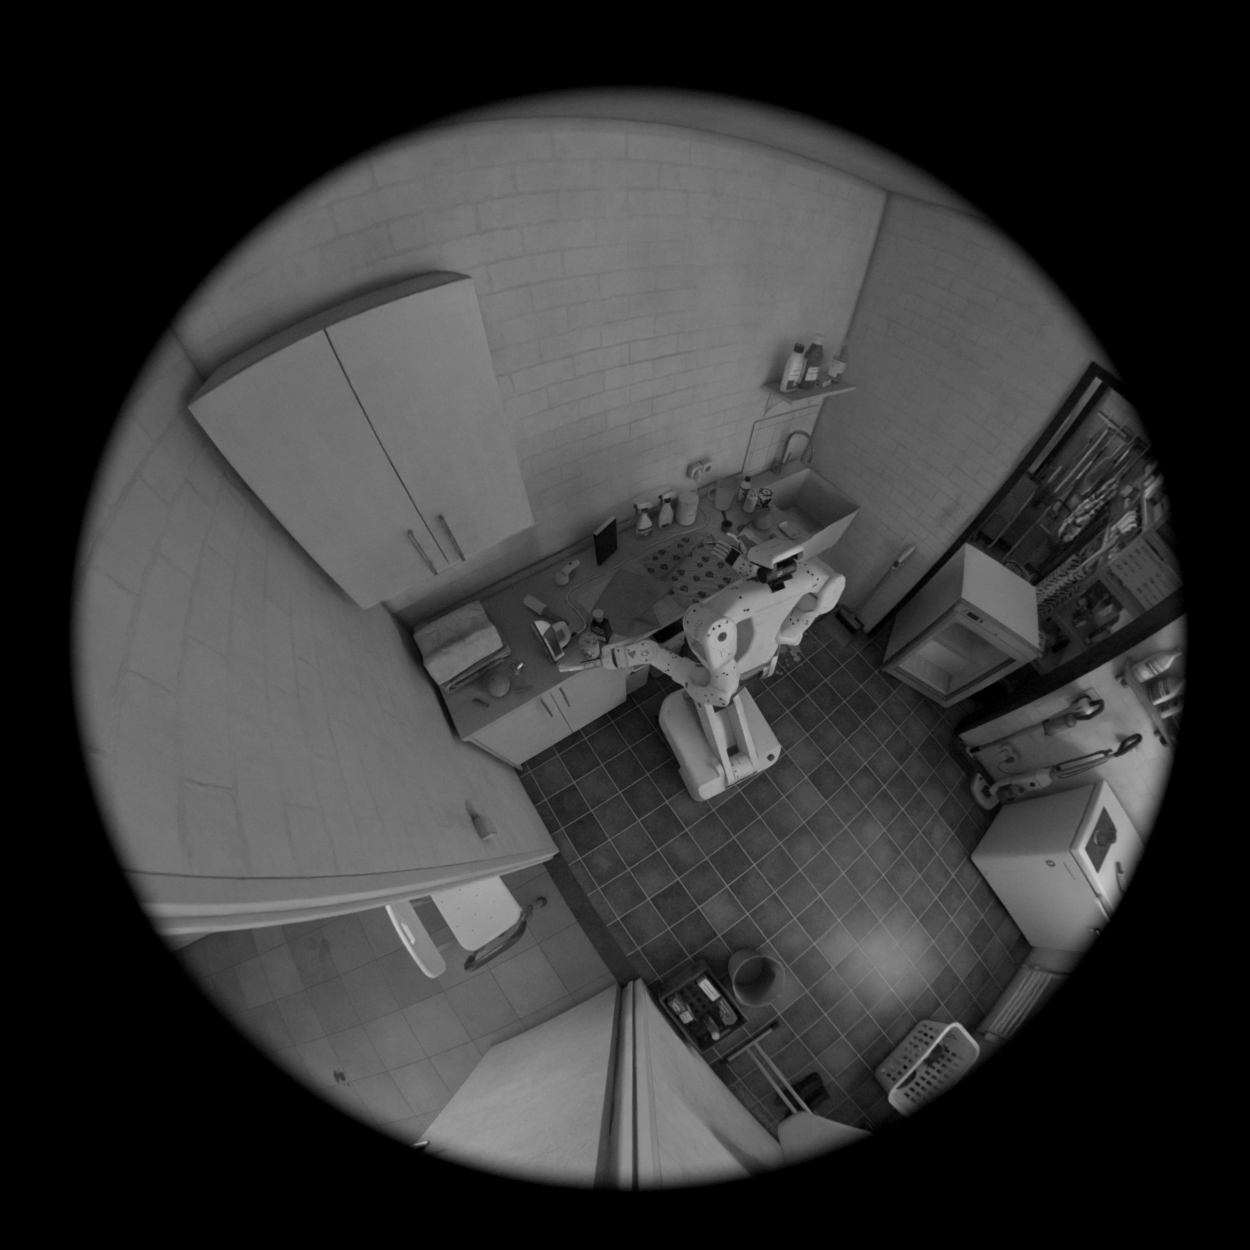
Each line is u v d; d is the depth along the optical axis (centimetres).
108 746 17.1
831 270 117.3
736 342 131.2
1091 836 102.3
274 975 138.4
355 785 58.9
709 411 156.3
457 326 58.8
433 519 91.0
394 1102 108.5
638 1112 59.2
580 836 196.9
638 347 113.7
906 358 137.5
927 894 167.8
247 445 49.9
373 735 76.7
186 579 36.2
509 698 143.6
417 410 67.7
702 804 204.9
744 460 200.0
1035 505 262.5
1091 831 103.7
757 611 101.1
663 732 206.7
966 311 100.2
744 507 194.7
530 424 117.0
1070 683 132.0
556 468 137.8
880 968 149.7
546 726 182.4
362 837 51.9
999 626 157.1
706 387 143.9
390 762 77.6
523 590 170.1
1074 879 103.8
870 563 227.7
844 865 182.6
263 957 143.1
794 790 206.7
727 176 71.5
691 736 188.0
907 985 141.7
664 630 237.7
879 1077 110.0
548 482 141.0
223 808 28.5
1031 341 85.0
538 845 159.4
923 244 94.5
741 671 130.8
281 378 46.1
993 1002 123.2
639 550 181.3
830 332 149.5
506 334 88.7
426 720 118.2
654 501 186.3
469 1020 142.4
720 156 65.0
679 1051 115.0
